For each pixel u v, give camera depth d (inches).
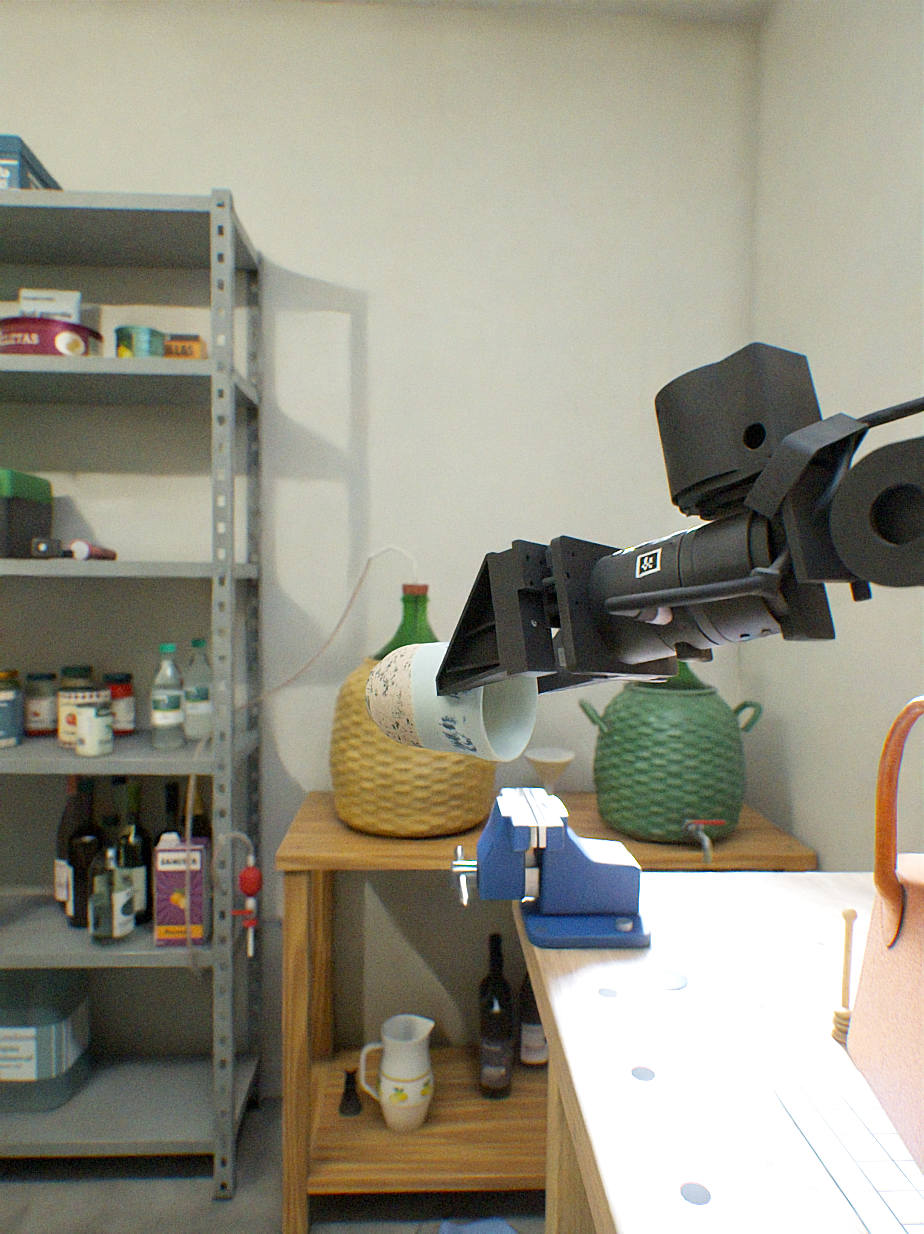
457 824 60.06
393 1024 65.77
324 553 72.60
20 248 66.06
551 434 72.85
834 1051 25.54
